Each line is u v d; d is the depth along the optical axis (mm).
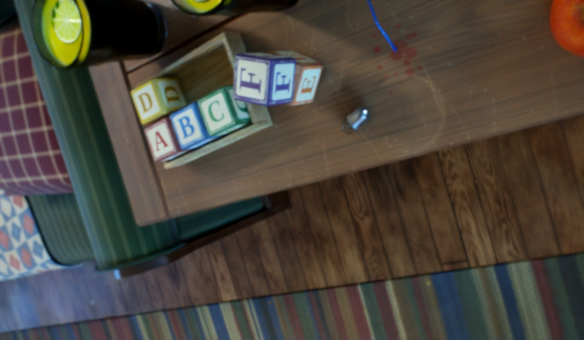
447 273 1339
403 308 1422
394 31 516
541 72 456
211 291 1790
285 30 578
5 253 1563
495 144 1227
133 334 2044
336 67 555
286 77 520
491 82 478
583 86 441
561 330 1222
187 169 691
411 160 1339
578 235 1171
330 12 547
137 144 732
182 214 713
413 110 520
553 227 1194
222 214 1135
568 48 404
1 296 2519
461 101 495
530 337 1261
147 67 695
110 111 748
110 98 743
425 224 1351
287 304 1624
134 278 1986
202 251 1777
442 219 1325
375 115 542
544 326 1240
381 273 1442
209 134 597
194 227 1066
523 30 457
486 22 471
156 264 968
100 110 933
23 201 1450
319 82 568
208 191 679
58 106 939
